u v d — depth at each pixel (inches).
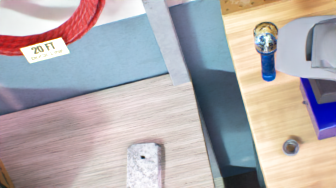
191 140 45.95
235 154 69.53
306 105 39.61
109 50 45.60
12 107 50.87
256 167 69.97
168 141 46.33
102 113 48.93
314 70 27.87
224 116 59.71
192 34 45.58
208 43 47.10
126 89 49.61
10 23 40.77
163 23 40.68
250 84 42.07
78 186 46.02
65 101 50.32
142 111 48.20
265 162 38.88
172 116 47.38
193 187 43.97
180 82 48.45
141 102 48.66
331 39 25.46
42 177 47.10
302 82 39.06
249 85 42.05
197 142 45.75
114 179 45.67
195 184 44.05
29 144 48.93
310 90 38.63
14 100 49.87
